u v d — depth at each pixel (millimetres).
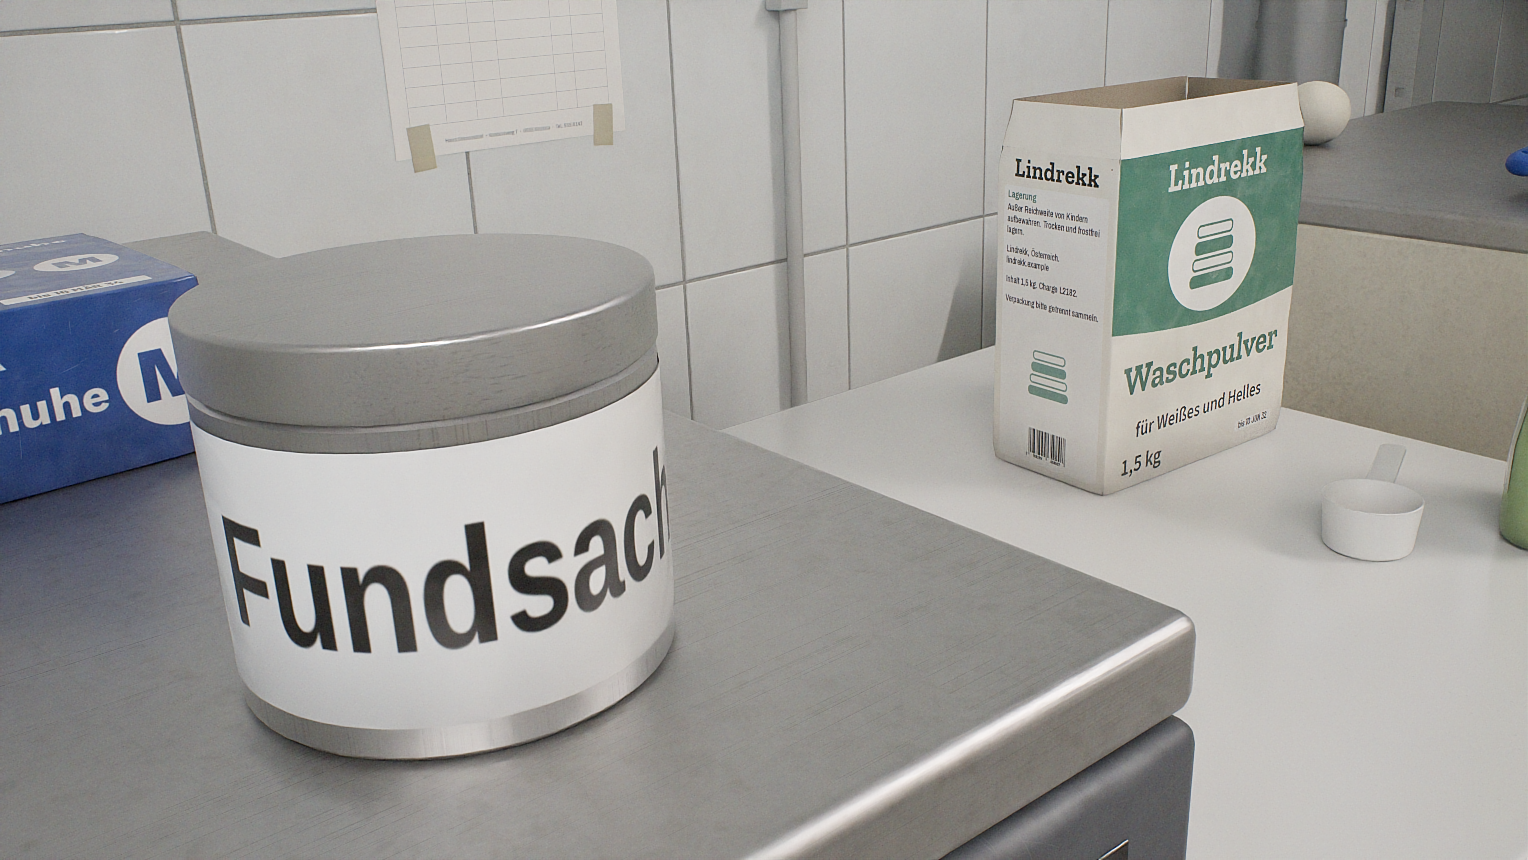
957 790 273
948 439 1009
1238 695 657
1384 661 681
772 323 1305
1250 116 887
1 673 315
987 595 333
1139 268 853
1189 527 843
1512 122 1546
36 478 420
